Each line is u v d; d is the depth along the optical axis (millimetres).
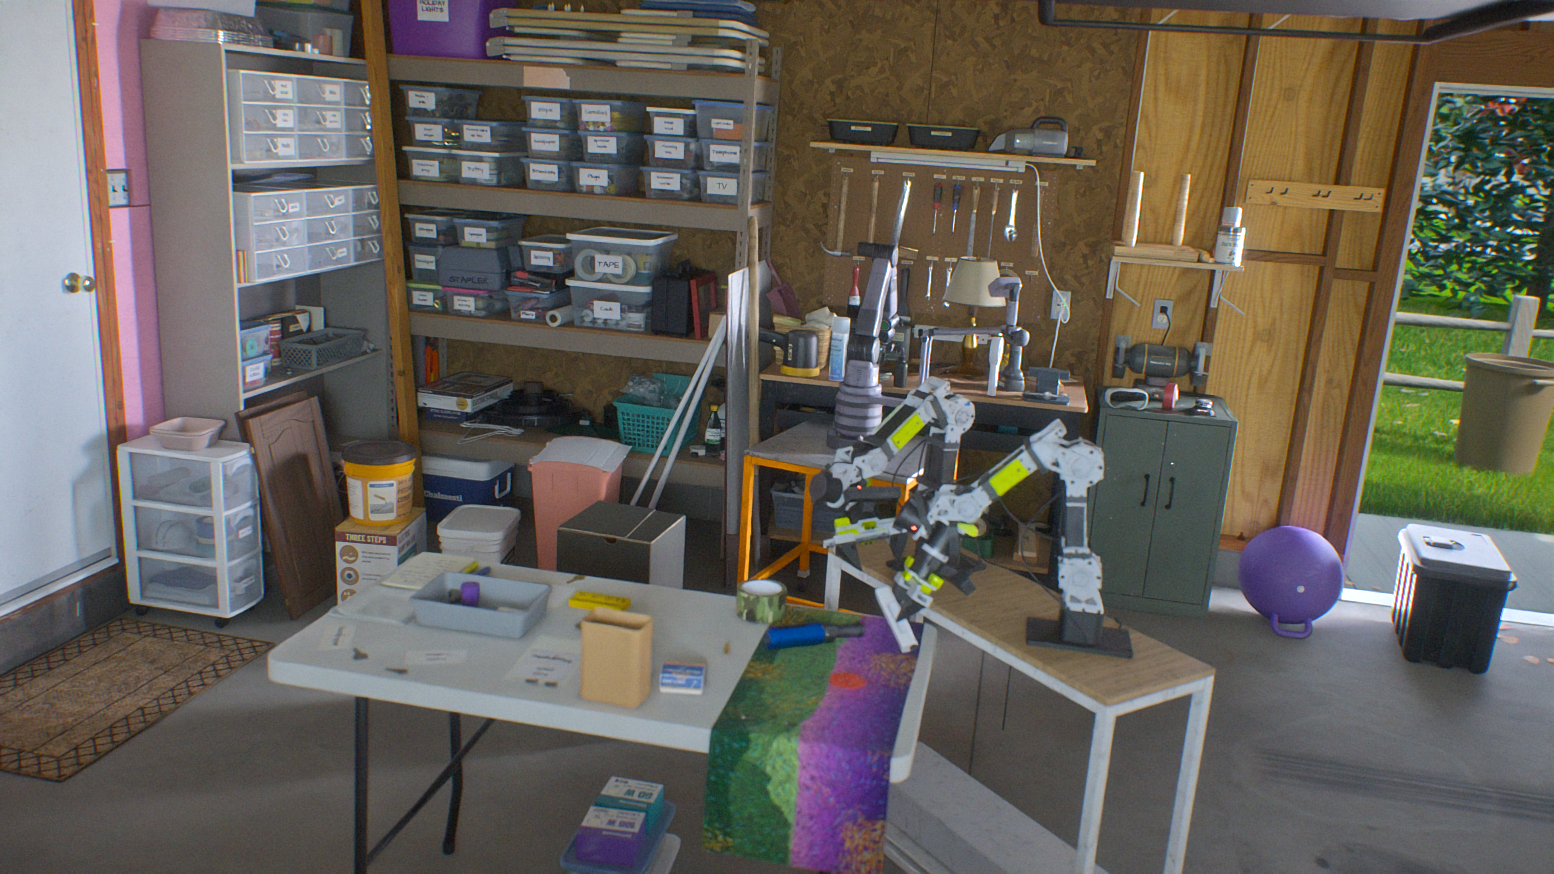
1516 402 6913
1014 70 4778
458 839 3001
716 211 4662
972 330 3890
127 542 4062
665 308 4799
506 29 4959
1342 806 3414
